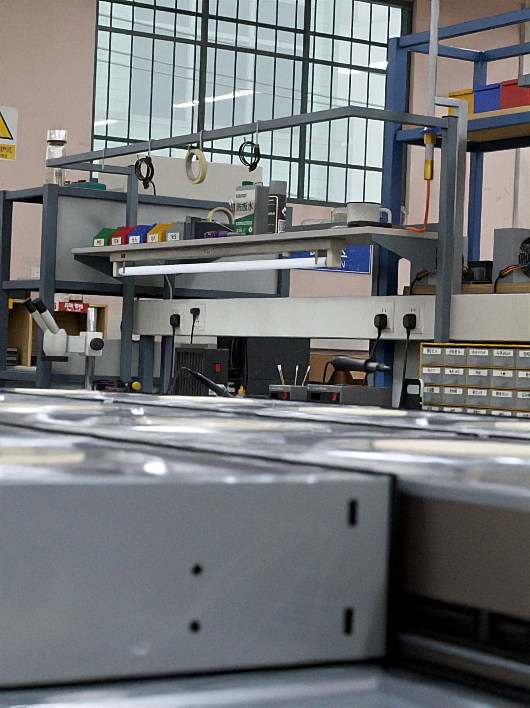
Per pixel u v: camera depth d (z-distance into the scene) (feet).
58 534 1.106
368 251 30.798
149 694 1.107
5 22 26.891
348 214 15.291
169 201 19.798
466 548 1.206
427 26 31.444
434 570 1.235
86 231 19.299
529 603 1.148
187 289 19.951
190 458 1.418
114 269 18.314
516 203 32.581
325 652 1.223
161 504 1.147
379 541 1.247
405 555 1.265
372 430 2.167
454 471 1.348
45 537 1.101
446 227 14.525
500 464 1.471
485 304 14.283
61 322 27.265
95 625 1.122
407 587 1.261
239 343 19.745
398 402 15.960
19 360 26.279
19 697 1.096
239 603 1.183
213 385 14.846
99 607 1.123
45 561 1.102
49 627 1.104
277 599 1.200
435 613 1.238
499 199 32.460
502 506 1.172
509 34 32.517
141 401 3.013
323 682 1.169
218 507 1.172
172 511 1.152
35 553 1.098
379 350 16.060
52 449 1.378
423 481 1.247
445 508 1.227
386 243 14.314
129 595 1.135
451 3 31.740
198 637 1.165
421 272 15.903
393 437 1.930
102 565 1.124
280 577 1.201
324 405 3.174
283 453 1.492
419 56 31.357
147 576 1.143
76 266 19.239
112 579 1.128
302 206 30.015
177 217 19.937
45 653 1.103
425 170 14.678
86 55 27.671
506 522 1.171
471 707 1.107
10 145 26.969
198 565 1.170
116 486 1.129
